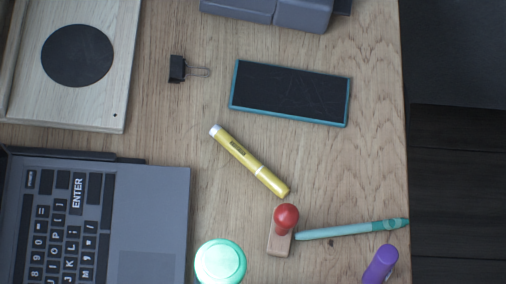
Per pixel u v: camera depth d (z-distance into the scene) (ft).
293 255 3.849
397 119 4.167
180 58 4.138
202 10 4.287
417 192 6.728
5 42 4.120
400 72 4.275
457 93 6.299
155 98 4.104
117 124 3.964
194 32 4.267
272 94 4.130
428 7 5.469
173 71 4.103
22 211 3.745
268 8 4.192
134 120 4.049
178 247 3.740
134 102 4.086
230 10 4.252
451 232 6.617
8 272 3.631
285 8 4.170
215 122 4.080
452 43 5.780
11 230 3.705
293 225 3.685
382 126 4.145
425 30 5.676
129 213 3.783
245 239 3.861
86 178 3.840
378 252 3.575
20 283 3.616
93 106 3.990
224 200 3.927
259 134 4.074
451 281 6.457
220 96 4.137
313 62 4.255
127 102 4.057
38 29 4.129
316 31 4.280
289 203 3.702
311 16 4.189
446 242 6.580
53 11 4.176
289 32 4.312
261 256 3.835
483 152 6.918
